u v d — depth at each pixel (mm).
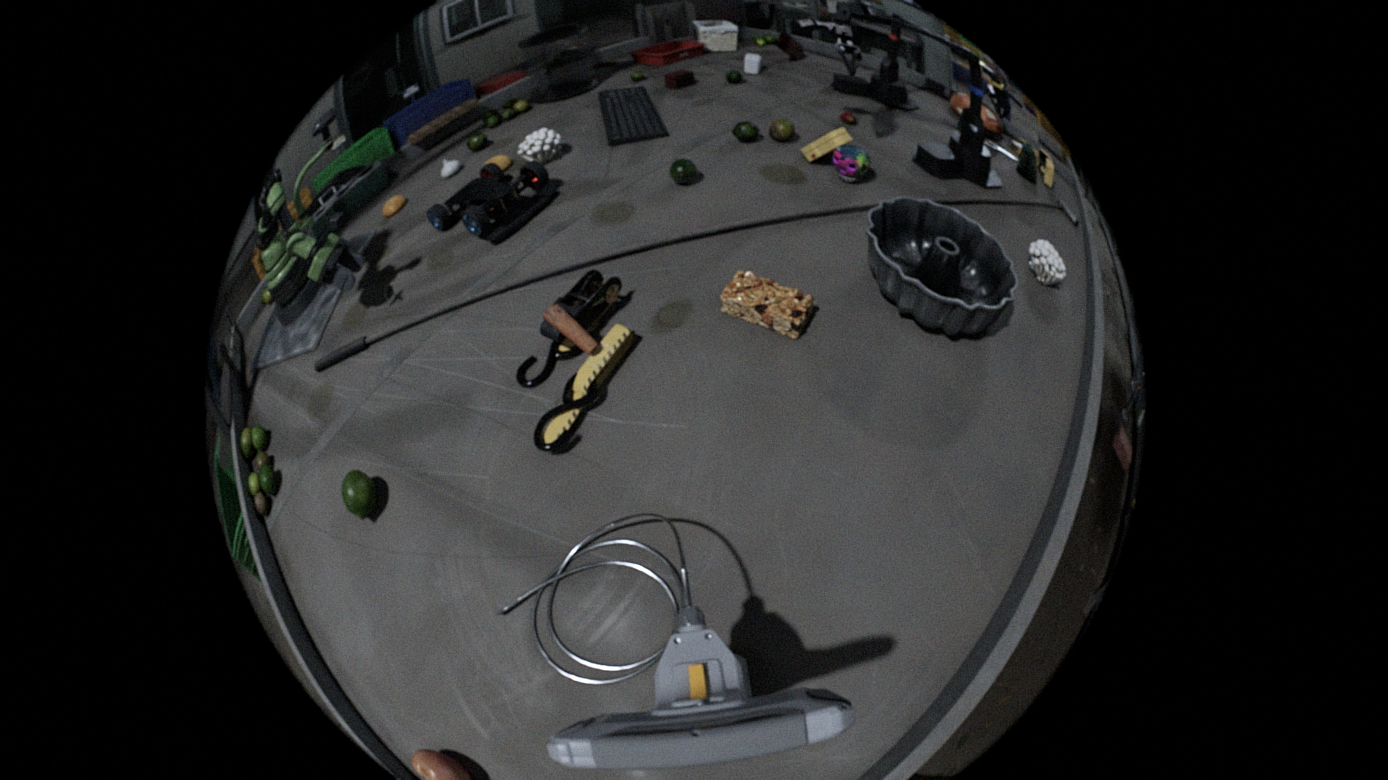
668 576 492
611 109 1115
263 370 782
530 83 1382
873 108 1101
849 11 599
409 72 3272
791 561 487
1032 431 522
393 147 2193
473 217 782
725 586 480
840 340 635
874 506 507
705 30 1397
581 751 187
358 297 832
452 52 3150
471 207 786
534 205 857
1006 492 485
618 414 607
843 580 467
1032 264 703
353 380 700
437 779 278
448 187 1028
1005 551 444
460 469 585
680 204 837
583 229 825
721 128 1015
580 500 549
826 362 618
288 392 718
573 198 891
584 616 474
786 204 814
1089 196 2370
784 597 466
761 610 462
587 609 479
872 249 629
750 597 471
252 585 1120
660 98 1177
